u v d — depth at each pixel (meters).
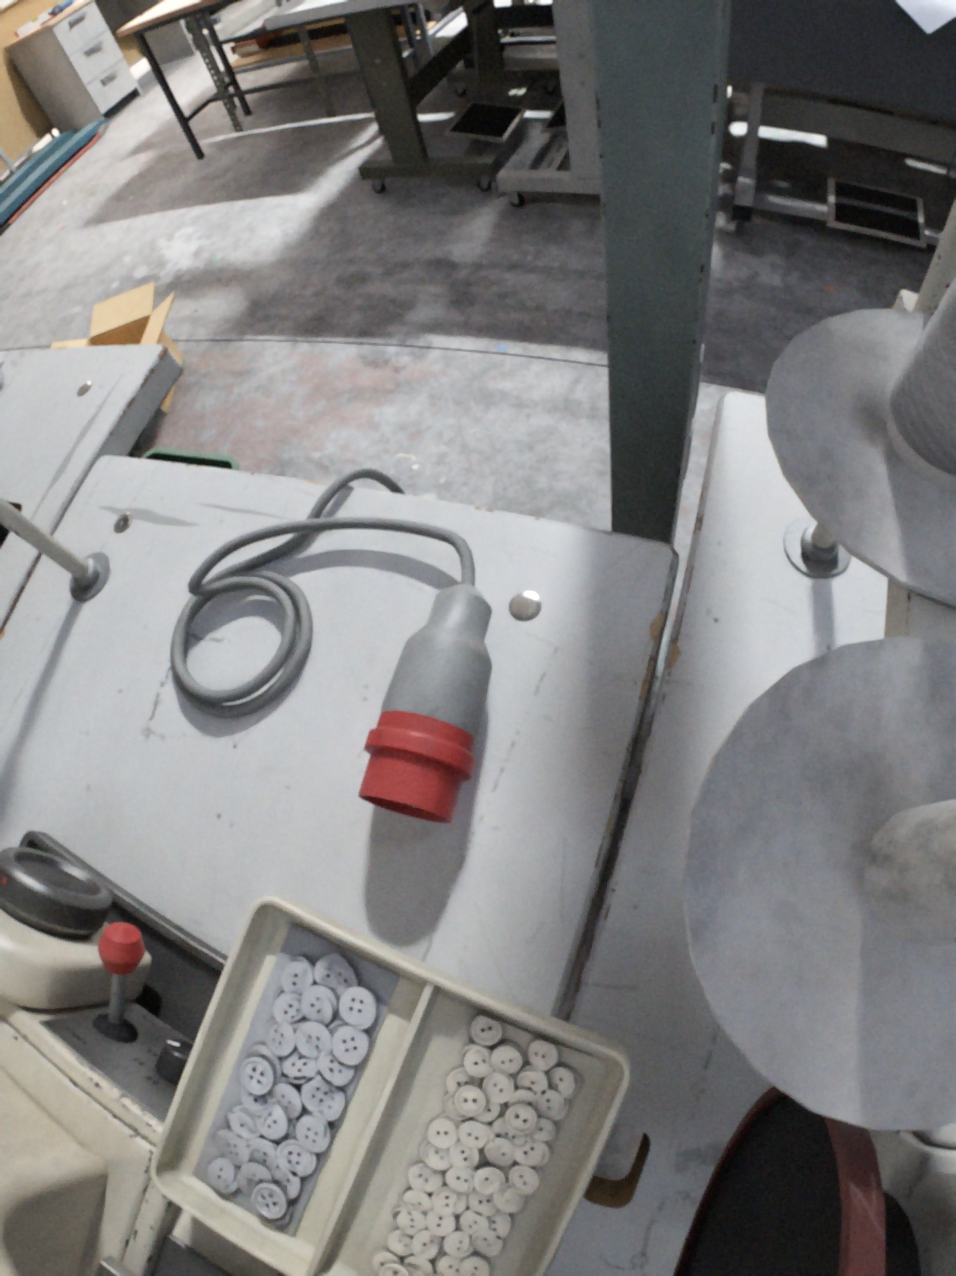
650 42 0.282
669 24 0.268
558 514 1.365
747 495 0.424
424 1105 0.199
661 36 0.277
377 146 2.192
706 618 0.395
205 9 1.736
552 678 0.396
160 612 0.462
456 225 1.852
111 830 0.400
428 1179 0.185
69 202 2.667
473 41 2.022
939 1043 0.130
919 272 1.523
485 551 0.437
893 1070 0.130
